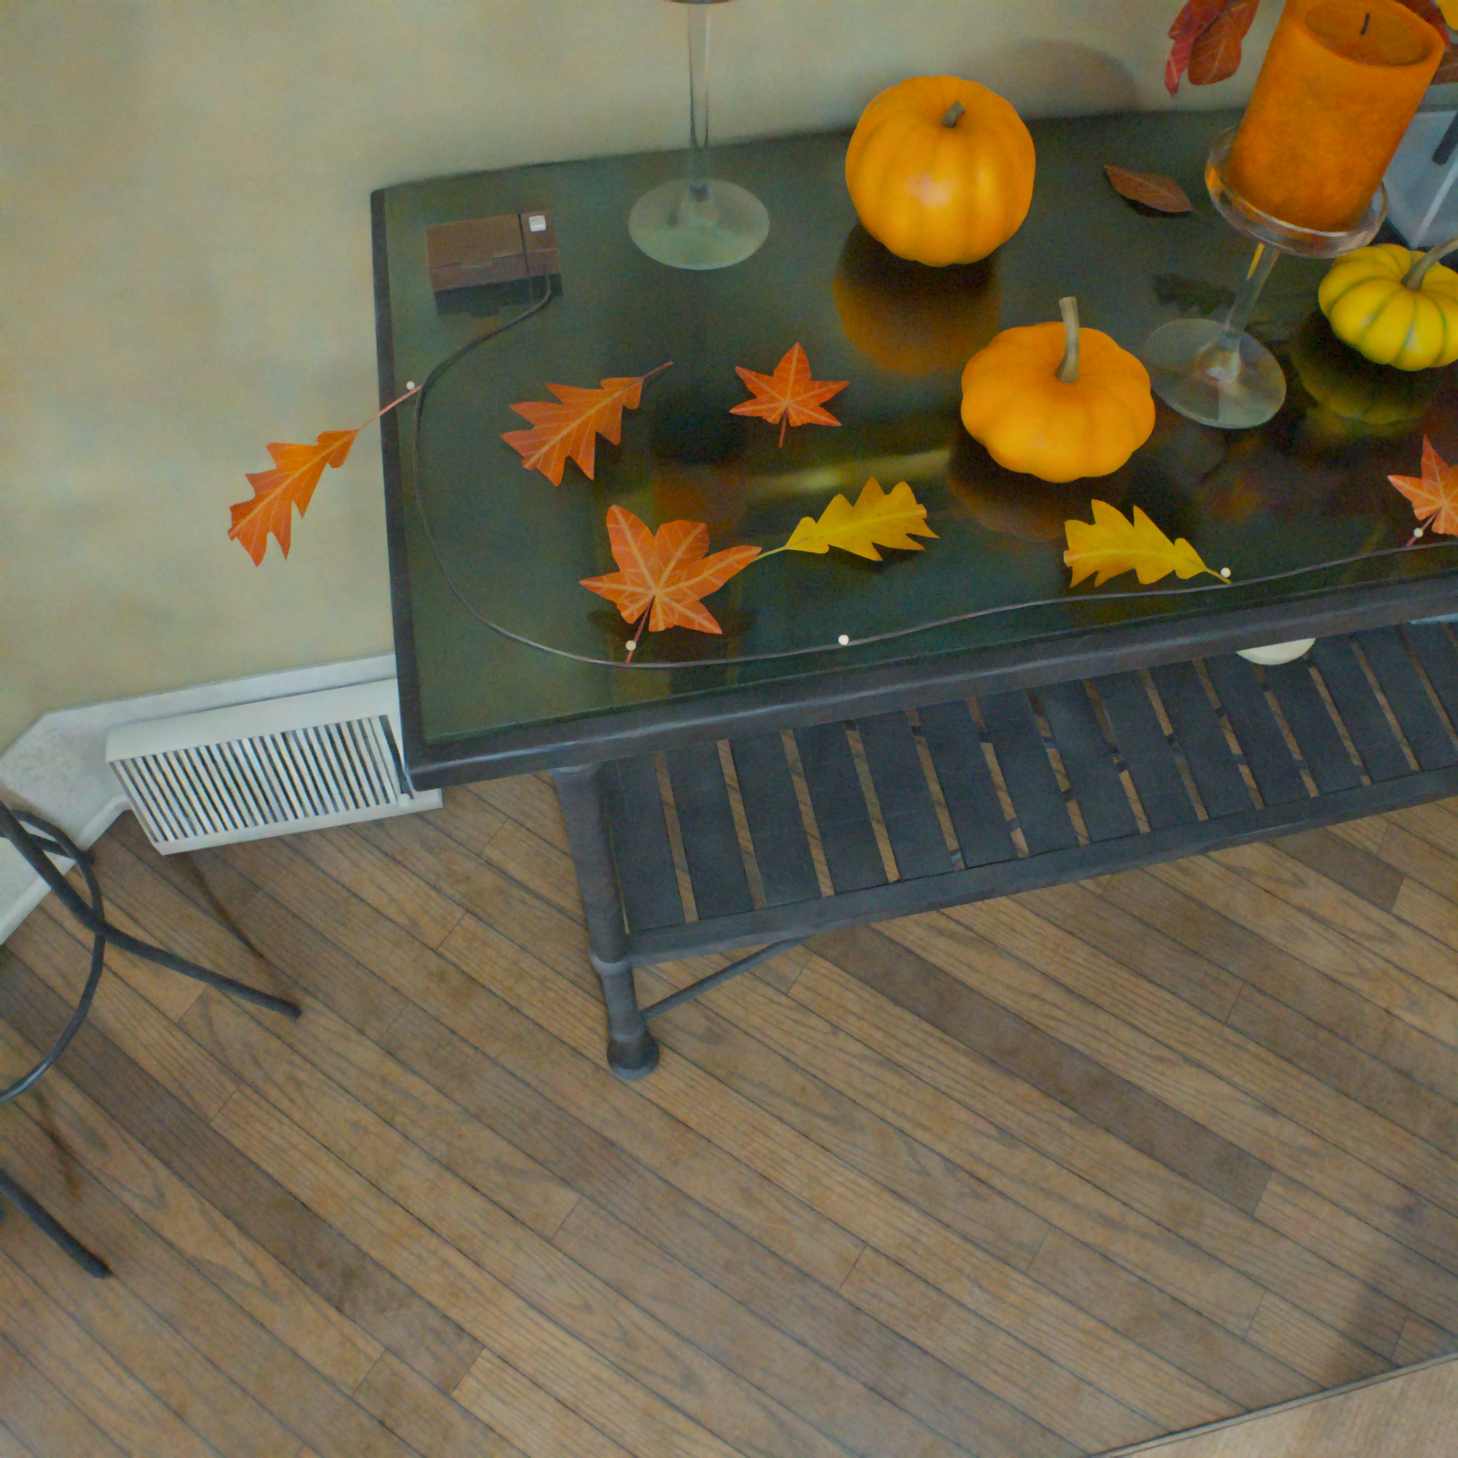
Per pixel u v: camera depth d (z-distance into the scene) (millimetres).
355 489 1062
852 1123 1234
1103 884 1369
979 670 617
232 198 789
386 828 1386
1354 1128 1231
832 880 1008
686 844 1021
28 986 1279
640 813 1034
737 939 982
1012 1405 1099
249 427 971
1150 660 639
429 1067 1252
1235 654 1126
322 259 850
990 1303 1147
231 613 1169
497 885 1355
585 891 840
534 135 802
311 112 749
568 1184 1198
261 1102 1228
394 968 1304
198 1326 1115
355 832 1382
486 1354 1115
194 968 1110
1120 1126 1234
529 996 1293
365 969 1303
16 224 762
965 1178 1207
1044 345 653
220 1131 1211
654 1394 1101
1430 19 644
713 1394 1102
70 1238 1075
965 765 1063
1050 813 1041
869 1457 1076
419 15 709
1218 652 648
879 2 763
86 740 1271
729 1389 1105
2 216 754
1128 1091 1252
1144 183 800
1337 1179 1205
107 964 1295
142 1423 1068
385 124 769
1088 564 627
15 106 692
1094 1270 1162
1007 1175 1209
